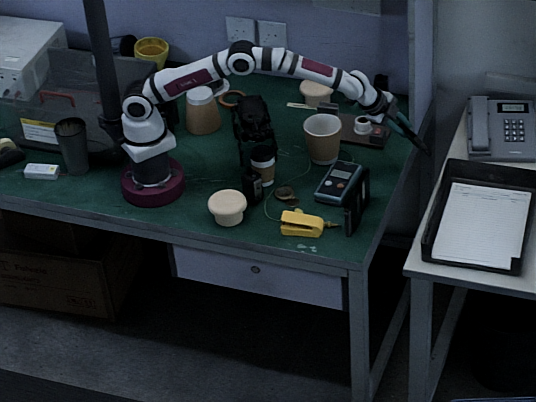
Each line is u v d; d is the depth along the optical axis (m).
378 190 3.106
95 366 3.718
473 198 3.057
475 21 3.252
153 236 3.102
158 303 3.920
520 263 2.798
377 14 3.285
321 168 3.195
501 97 3.382
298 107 3.419
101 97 3.050
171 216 3.087
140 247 4.030
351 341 3.091
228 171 3.214
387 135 3.266
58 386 3.654
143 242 4.160
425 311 3.010
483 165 3.080
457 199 3.059
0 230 3.835
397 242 3.820
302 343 3.734
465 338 3.693
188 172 3.223
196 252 3.091
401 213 3.803
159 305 3.912
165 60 3.664
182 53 3.626
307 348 3.715
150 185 3.111
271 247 2.971
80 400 3.605
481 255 2.890
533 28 3.198
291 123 3.361
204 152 3.287
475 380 3.555
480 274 2.849
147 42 3.592
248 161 3.241
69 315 3.897
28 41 3.585
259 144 3.297
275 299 3.895
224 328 3.810
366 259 2.924
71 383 3.667
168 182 3.121
